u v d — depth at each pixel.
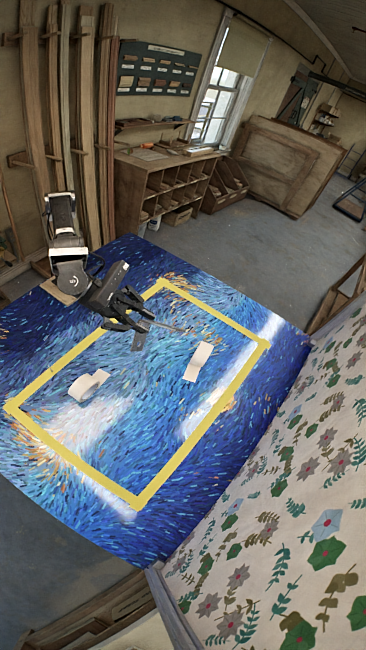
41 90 0.985
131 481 0.695
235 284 2.448
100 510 0.627
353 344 0.718
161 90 1.567
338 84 2.647
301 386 0.882
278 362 1.023
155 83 1.449
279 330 1.114
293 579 0.232
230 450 0.800
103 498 0.650
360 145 5.301
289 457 0.572
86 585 0.964
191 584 0.381
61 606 0.836
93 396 0.818
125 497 0.664
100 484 0.672
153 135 2.009
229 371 0.961
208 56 1.466
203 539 0.541
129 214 2.124
